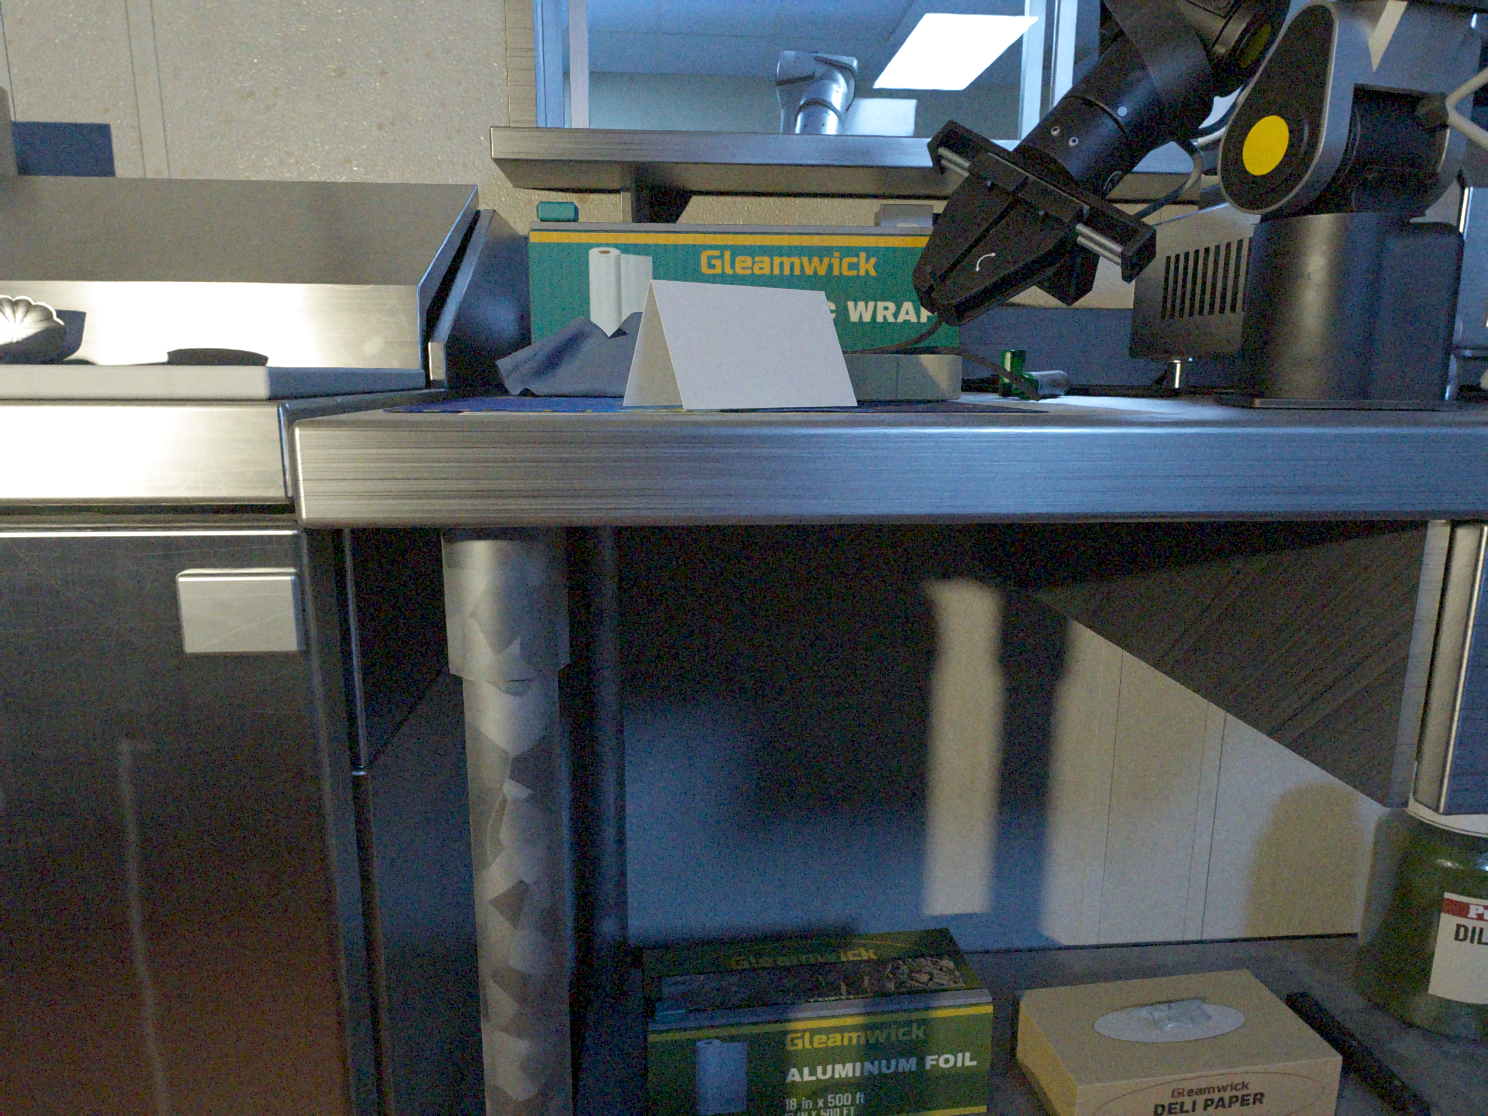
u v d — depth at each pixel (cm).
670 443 33.5
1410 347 45.7
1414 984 105.1
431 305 98.3
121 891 41.0
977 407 44.0
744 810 119.2
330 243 68.5
